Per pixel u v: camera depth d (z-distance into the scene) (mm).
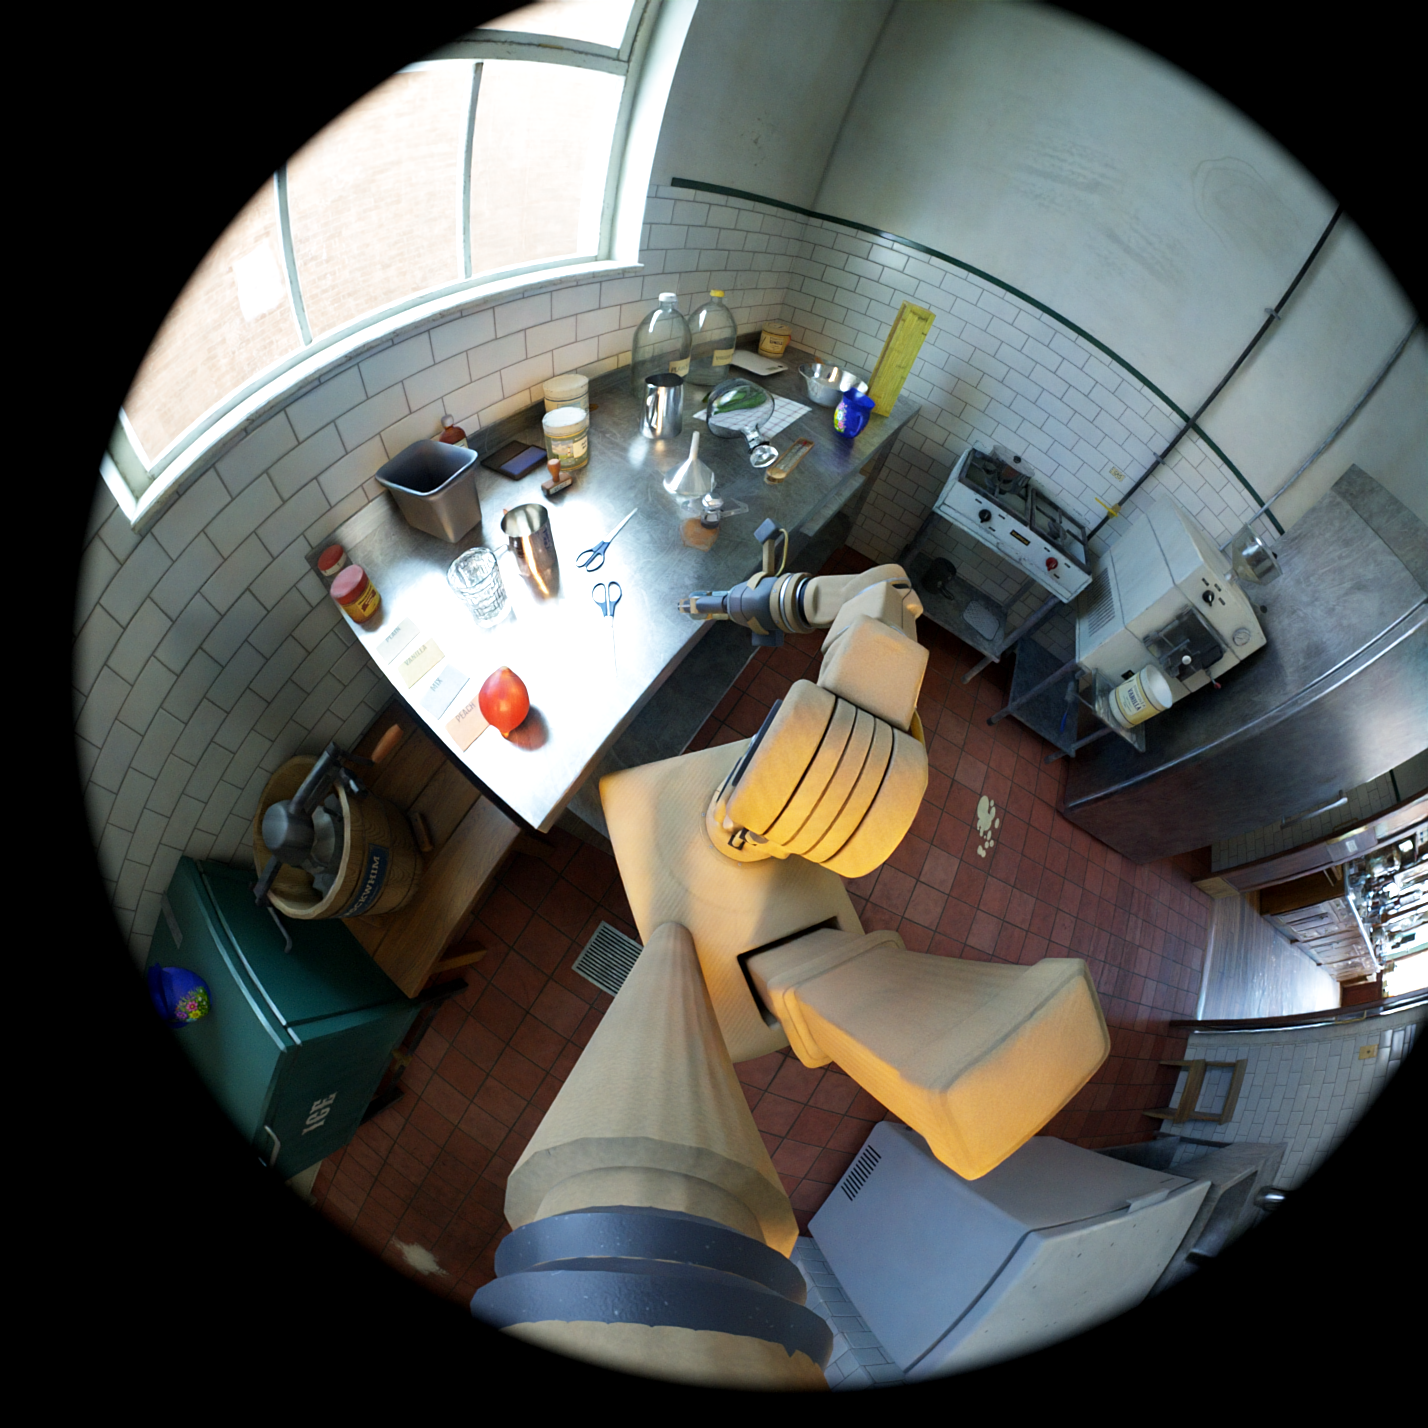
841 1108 896
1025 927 1382
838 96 459
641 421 820
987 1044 118
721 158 527
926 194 759
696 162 498
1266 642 874
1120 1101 934
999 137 464
